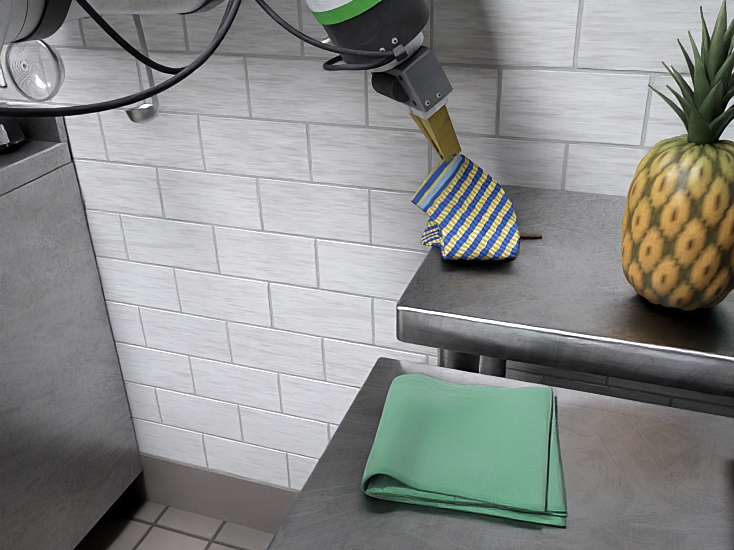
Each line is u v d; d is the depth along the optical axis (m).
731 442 0.632
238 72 1.164
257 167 1.233
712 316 0.740
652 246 0.708
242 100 1.184
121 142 1.304
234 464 1.598
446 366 0.833
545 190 1.057
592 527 0.553
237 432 1.548
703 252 0.688
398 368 0.743
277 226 1.274
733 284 0.719
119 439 1.605
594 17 0.956
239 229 1.306
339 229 1.235
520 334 0.739
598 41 0.968
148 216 1.362
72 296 1.402
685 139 0.714
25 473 1.345
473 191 0.847
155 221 1.360
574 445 0.634
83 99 1.289
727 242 0.684
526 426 0.639
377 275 1.251
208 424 1.567
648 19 0.936
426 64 0.727
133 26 1.189
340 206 1.213
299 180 1.219
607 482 0.594
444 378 0.726
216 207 1.299
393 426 0.632
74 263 1.396
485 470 0.593
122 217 1.383
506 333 0.744
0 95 1.347
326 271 1.283
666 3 0.921
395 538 0.549
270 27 1.112
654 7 0.928
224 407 1.527
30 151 1.285
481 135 1.080
